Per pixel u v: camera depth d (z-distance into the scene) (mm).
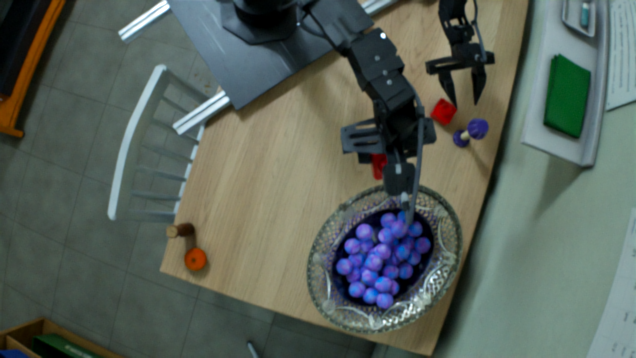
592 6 727
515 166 1075
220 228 1156
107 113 1912
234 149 1164
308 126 1166
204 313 1880
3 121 1761
